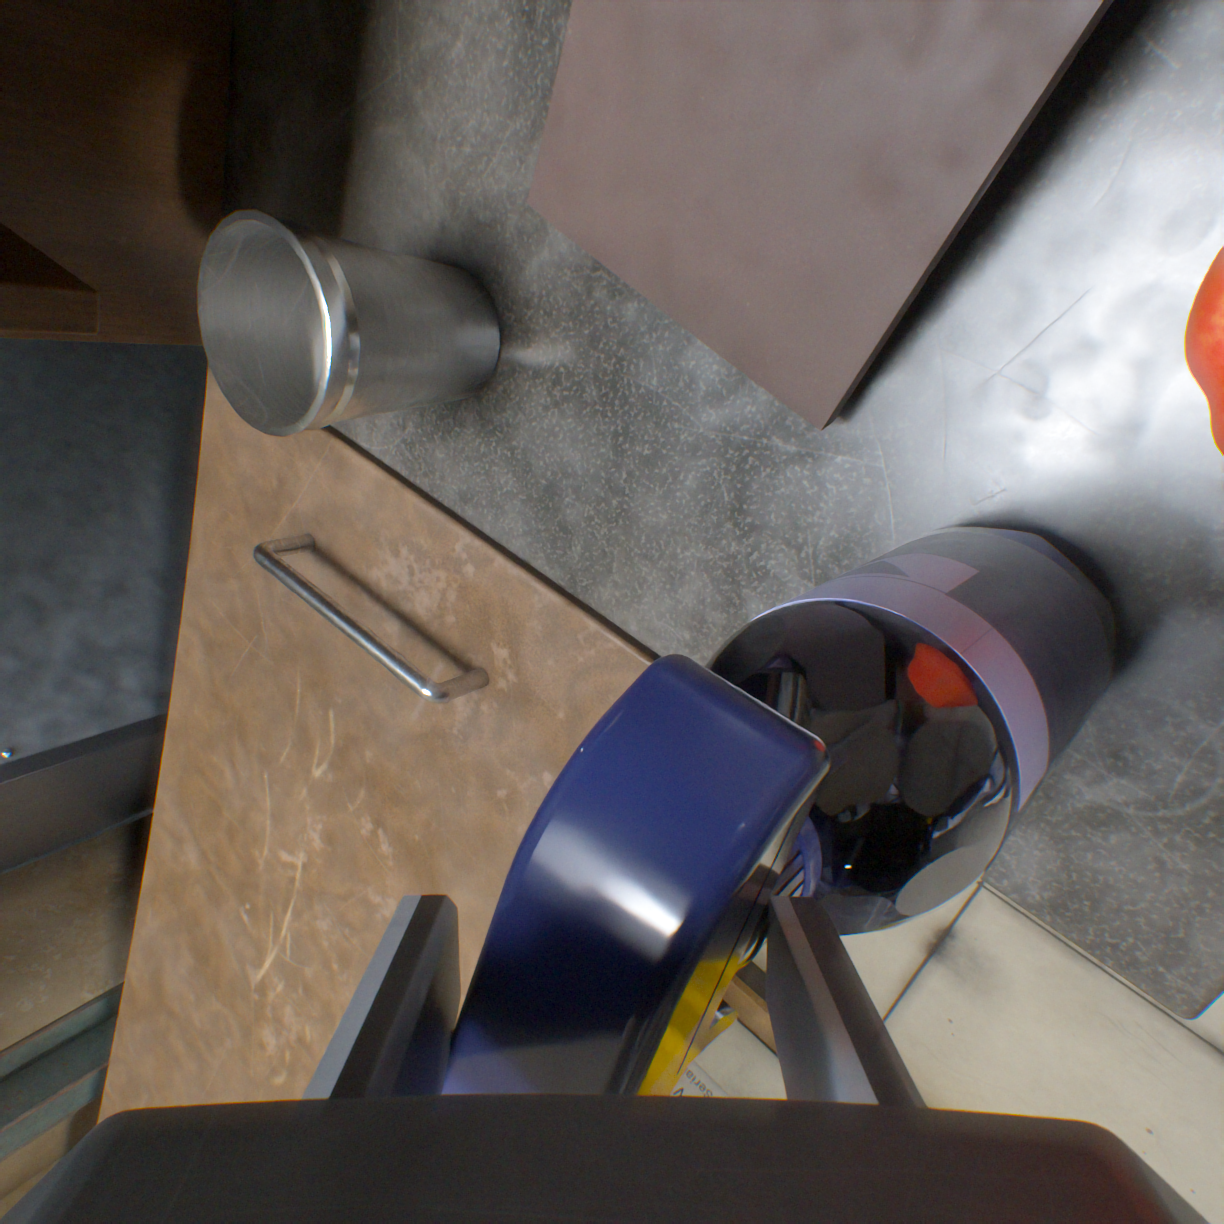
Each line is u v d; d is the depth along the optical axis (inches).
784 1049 5.65
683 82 11.51
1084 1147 3.42
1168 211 10.42
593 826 4.98
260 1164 3.34
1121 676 11.61
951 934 53.10
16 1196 49.85
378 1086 4.31
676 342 14.10
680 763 4.97
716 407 13.93
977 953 52.49
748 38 10.84
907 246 10.74
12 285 14.24
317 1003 24.88
